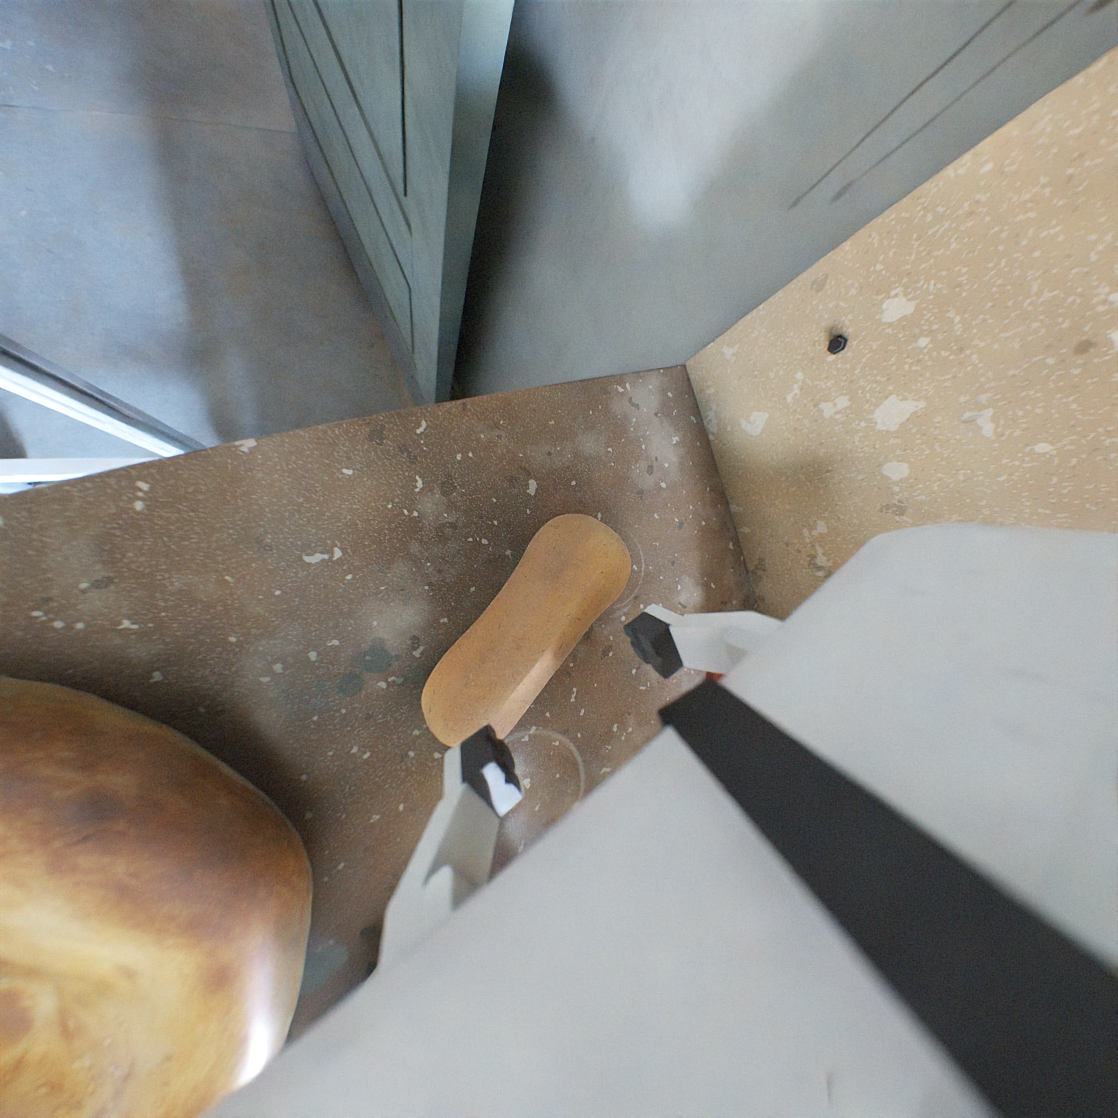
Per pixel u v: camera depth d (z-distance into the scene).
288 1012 0.101
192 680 0.112
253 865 0.094
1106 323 0.101
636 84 0.223
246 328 0.759
